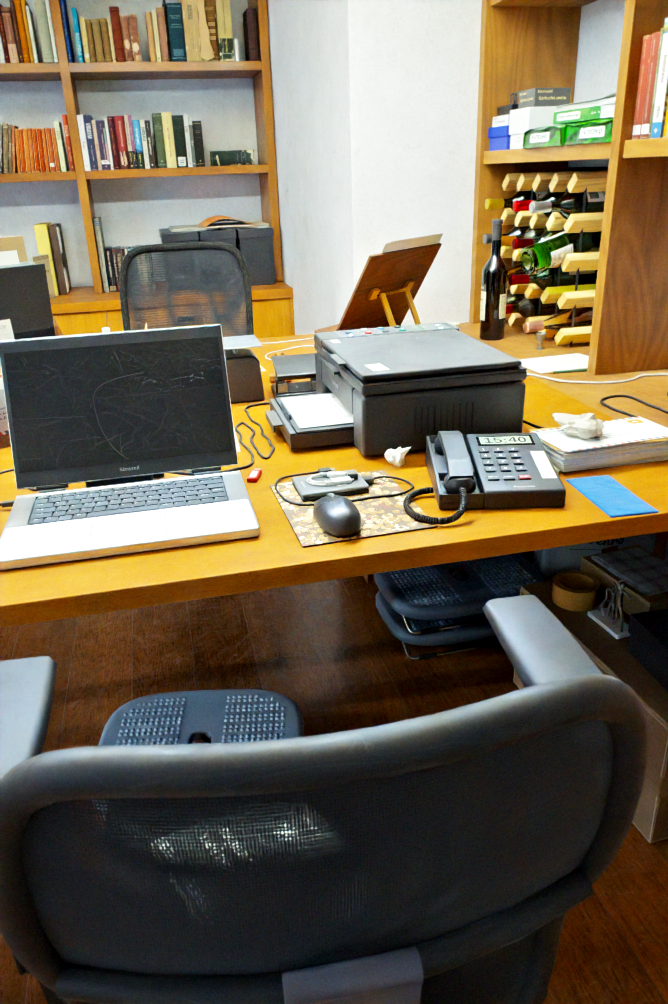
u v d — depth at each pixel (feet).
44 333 5.022
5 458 4.717
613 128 5.521
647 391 5.699
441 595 6.633
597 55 7.238
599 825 1.846
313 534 3.553
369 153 7.572
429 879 1.617
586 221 6.649
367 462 4.430
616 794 1.755
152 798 1.378
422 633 6.576
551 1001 3.951
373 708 6.149
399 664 6.682
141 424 4.141
